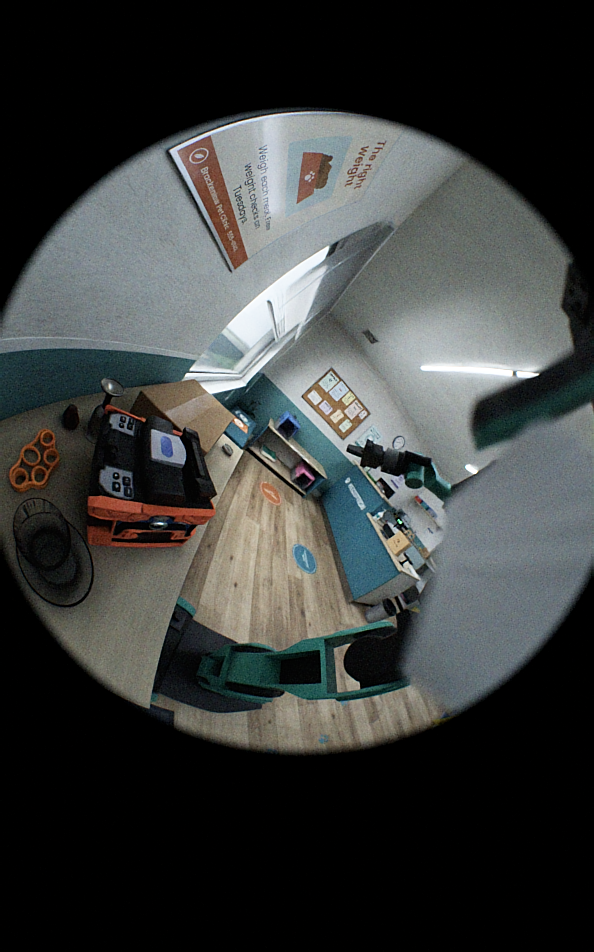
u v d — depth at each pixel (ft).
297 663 0.685
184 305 1.064
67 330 0.313
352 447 2.126
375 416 10.868
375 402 10.620
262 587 3.631
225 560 3.577
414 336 5.244
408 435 11.477
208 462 1.459
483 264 1.408
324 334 9.286
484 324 2.493
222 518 4.634
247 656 0.752
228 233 0.688
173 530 0.583
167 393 1.048
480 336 2.846
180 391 1.219
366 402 10.571
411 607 6.655
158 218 0.288
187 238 0.536
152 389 0.922
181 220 0.392
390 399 10.651
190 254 0.667
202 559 3.128
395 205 1.174
